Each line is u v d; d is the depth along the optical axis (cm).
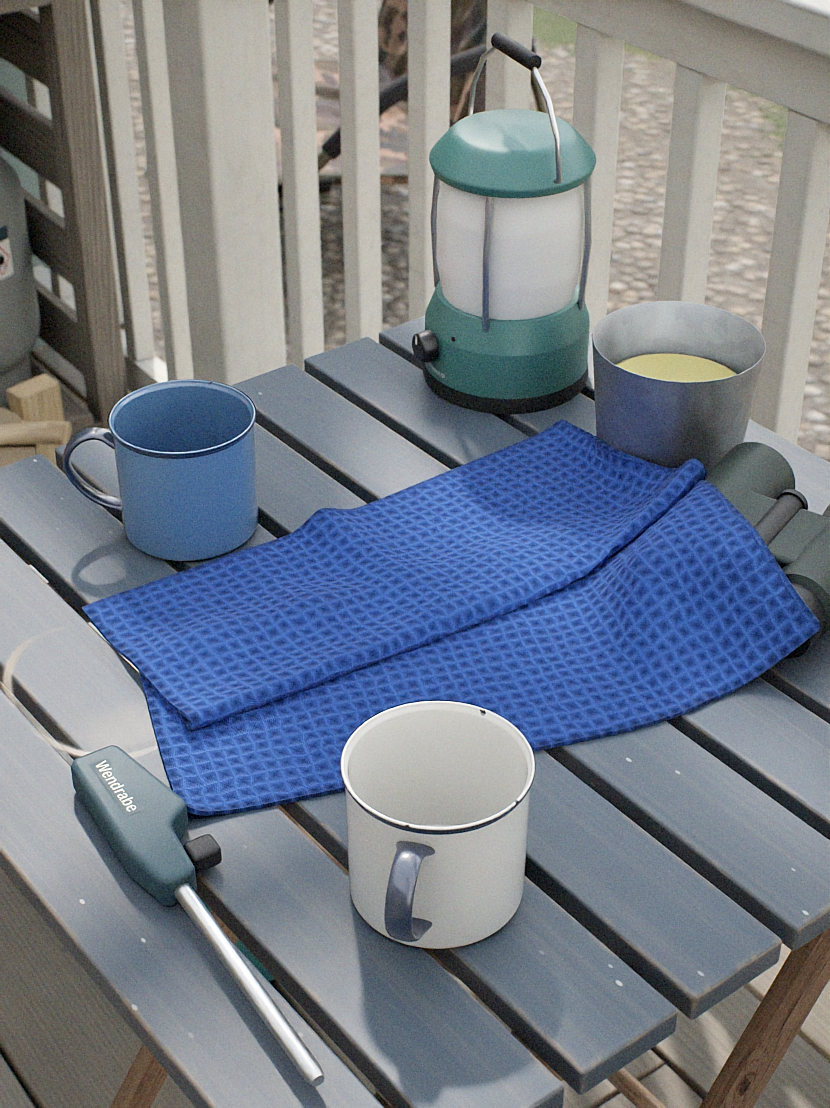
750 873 85.7
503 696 96.3
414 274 180.2
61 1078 163.9
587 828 88.2
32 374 254.5
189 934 82.5
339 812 89.2
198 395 109.9
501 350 119.3
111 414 106.1
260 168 206.8
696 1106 161.1
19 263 237.8
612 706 95.6
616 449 113.7
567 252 117.6
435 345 121.4
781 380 140.9
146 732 94.3
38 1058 165.8
